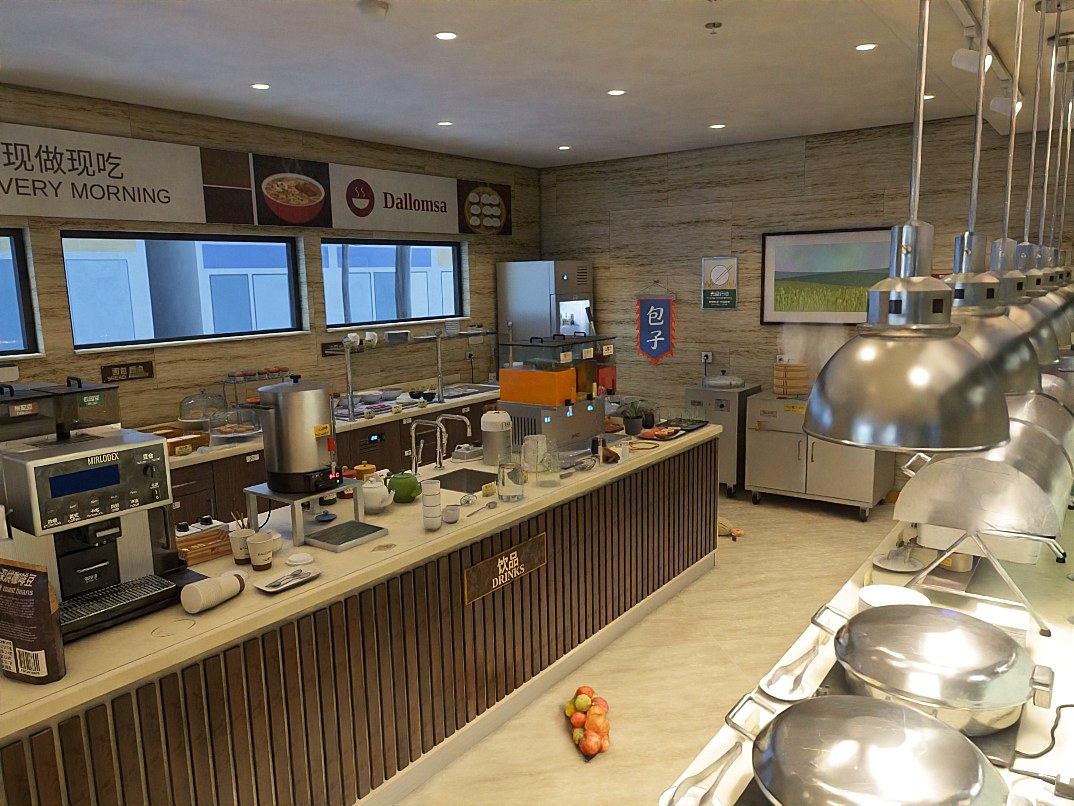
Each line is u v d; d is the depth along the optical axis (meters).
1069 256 5.234
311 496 2.775
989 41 3.091
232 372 4.988
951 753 1.308
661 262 7.024
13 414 2.096
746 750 1.625
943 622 1.759
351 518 3.068
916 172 1.070
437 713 2.852
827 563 4.895
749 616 4.172
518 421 4.079
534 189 7.628
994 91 3.993
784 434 5.889
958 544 2.189
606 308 7.435
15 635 1.840
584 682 3.537
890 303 1.070
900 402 1.015
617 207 7.209
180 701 2.034
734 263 6.620
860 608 2.195
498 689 3.139
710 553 4.799
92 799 1.884
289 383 2.856
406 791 2.794
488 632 3.057
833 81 4.375
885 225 5.880
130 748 1.936
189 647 2.036
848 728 1.363
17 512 2.004
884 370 1.038
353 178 5.803
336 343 5.823
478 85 4.274
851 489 5.651
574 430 4.240
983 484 2.148
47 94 4.160
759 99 4.792
